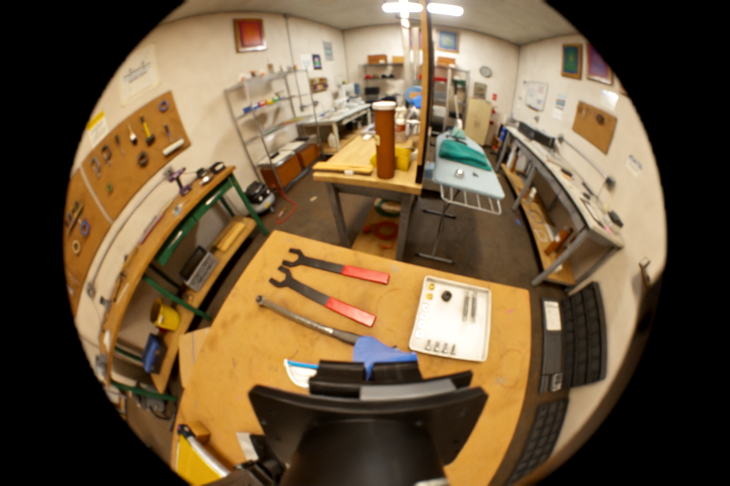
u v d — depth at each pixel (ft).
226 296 4.473
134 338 1.670
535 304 3.473
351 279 1.620
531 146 4.135
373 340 0.992
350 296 1.511
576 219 2.225
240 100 4.518
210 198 3.525
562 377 1.709
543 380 1.934
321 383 0.196
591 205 1.946
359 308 1.435
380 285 1.560
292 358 1.164
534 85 4.218
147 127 1.589
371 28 6.627
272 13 2.473
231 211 5.904
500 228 5.455
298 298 1.520
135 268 1.704
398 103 11.595
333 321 1.372
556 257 3.588
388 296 1.486
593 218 1.642
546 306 3.218
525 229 5.316
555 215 4.729
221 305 4.261
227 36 1.968
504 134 8.461
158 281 3.178
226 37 1.973
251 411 0.802
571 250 2.359
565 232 2.913
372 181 2.451
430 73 1.175
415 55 1.707
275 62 4.835
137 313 2.102
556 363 2.057
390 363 0.264
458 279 1.516
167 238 2.470
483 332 1.152
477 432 0.600
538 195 5.741
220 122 4.219
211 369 0.991
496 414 0.659
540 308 3.347
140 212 2.328
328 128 11.130
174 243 2.685
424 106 1.452
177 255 3.979
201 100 3.009
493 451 0.401
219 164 3.620
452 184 2.444
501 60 5.326
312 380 0.200
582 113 1.722
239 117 4.898
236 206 6.344
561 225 4.287
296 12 3.111
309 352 1.202
